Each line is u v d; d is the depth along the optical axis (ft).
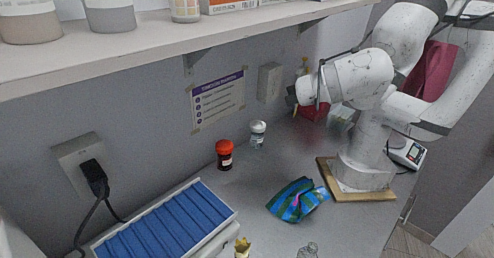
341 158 2.198
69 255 1.706
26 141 1.271
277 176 2.376
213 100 2.168
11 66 0.712
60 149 1.354
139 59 0.881
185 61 1.763
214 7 1.361
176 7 1.156
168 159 2.084
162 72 1.678
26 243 1.126
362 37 4.237
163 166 2.077
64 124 1.369
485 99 3.463
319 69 1.401
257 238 1.852
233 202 2.112
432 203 4.576
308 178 2.367
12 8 0.797
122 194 1.885
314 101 1.389
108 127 1.566
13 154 1.254
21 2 0.801
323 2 1.882
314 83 1.436
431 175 4.386
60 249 1.697
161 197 2.130
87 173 1.344
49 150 1.370
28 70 0.694
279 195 2.083
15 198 1.350
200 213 1.700
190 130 2.126
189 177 2.329
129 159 1.791
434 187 4.434
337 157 2.266
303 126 3.083
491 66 1.412
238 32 1.180
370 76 1.287
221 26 1.174
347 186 2.224
